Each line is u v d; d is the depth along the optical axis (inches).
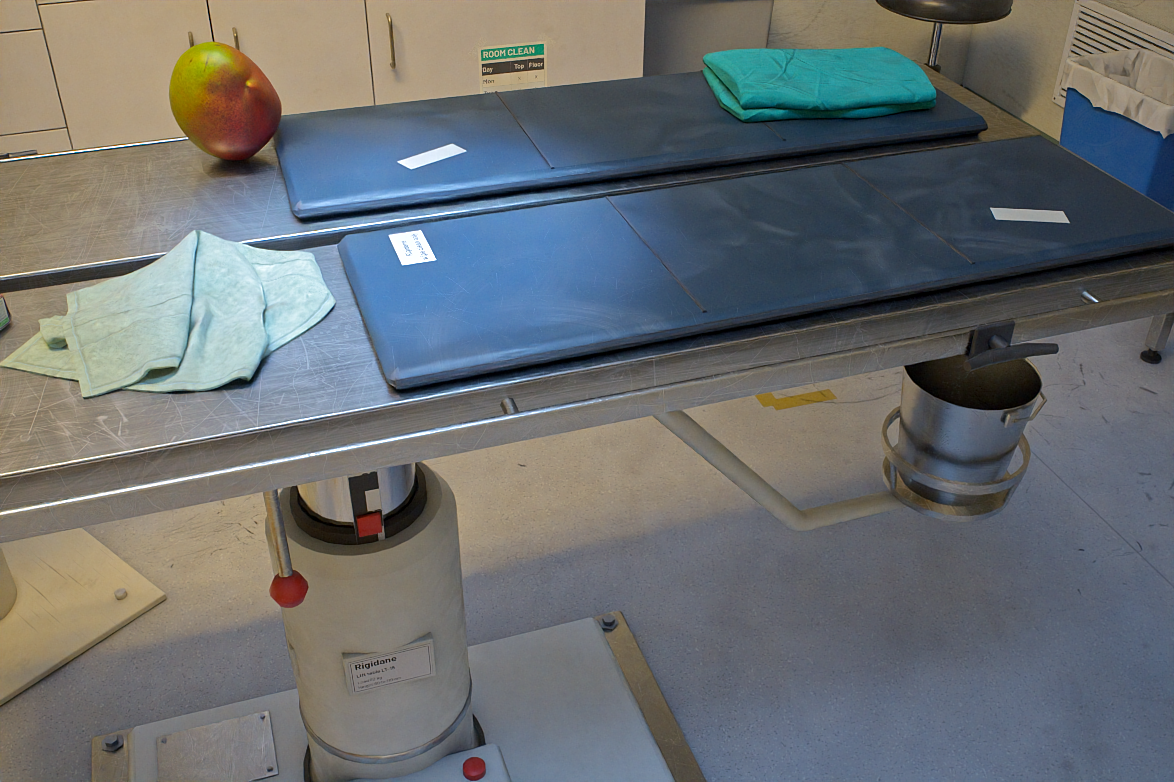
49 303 38.17
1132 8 113.35
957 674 68.31
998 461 57.85
